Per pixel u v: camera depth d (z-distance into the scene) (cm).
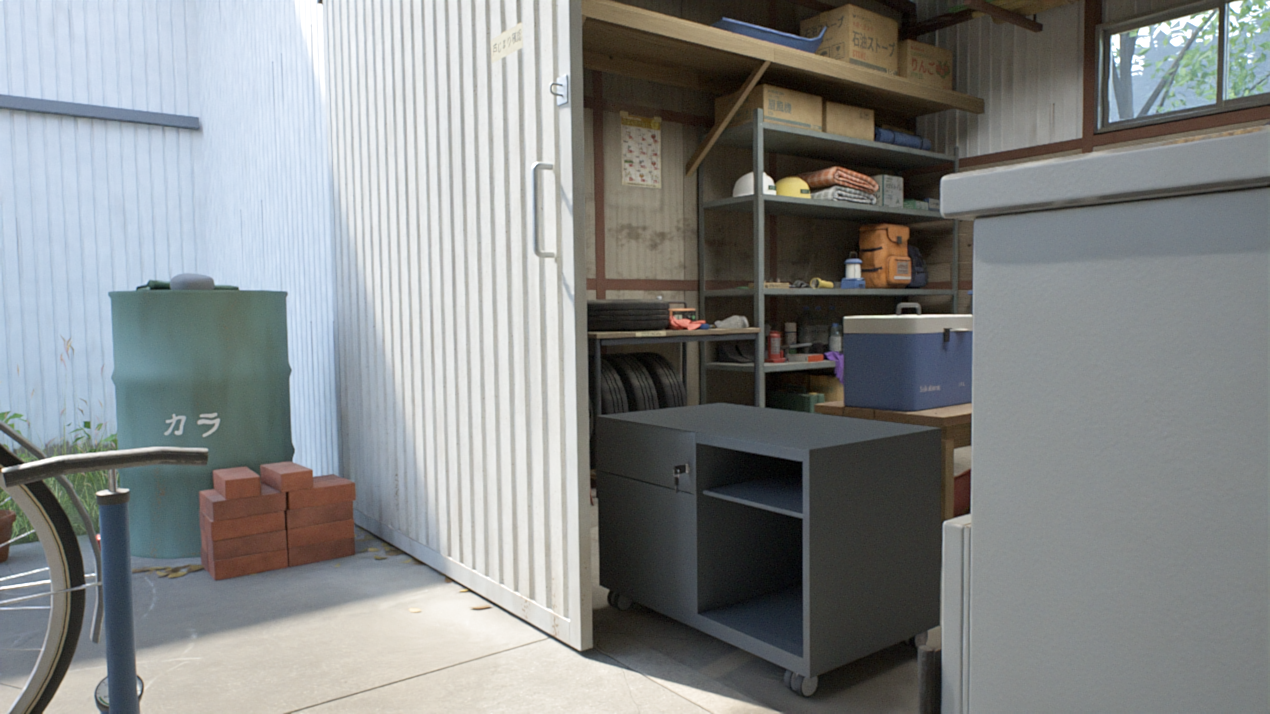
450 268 236.0
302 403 378.1
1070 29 485.2
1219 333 27.4
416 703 168.9
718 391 473.8
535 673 182.2
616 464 213.7
